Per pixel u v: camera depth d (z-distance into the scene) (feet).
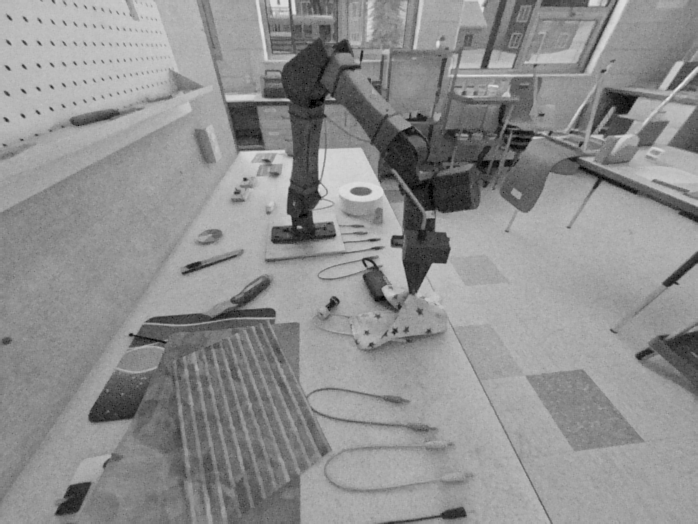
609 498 2.930
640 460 3.200
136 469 1.114
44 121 1.240
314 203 2.251
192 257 2.297
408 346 1.611
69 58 1.390
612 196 8.887
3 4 1.105
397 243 1.582
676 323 4.790
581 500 2.917
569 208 8.223
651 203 8.487
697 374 3.550
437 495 1.075
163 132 2.364
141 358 1.542
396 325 1.538
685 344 4.045
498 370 4.094
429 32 7.974
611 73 9.229
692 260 3.560
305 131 1.751
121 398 1.366
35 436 1.199
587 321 4.826
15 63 1.135
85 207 1.532
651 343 4.038
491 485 1.099
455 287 5.511
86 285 1.504
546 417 3.573
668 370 4.093
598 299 5.248
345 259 2.274
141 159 2.045
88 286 1.517
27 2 1.200
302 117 1.688
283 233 2.468
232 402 1.343
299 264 2.222
